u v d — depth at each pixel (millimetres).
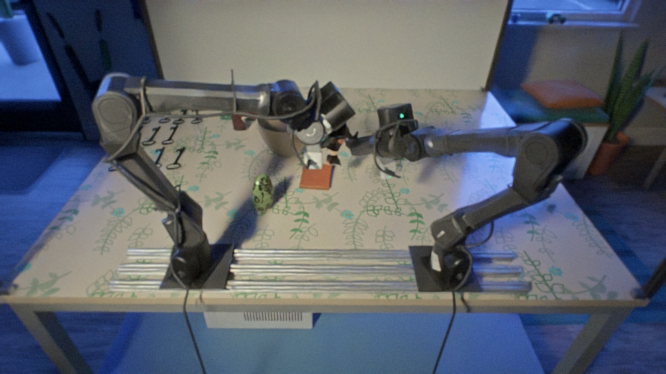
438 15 1592
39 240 998
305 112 710
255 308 914
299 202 1137
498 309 924
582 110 2244
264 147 1366
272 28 1617
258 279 915
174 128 1446
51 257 954
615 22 2422
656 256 2044
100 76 2559
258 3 1560
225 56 1684
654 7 2361
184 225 781
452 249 846
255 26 1612
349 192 1178
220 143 1381
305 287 874
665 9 2369
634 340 1661
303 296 880
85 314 1705
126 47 2451
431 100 1690
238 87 691
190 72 1725
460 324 1432
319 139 760
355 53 1682
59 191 2363
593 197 2423
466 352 1347
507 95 2381
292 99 689
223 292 881
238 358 1313
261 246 997
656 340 1663
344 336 1385
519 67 2569
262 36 1636
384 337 1385
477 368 1303
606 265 971
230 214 1090
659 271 852
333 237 1028
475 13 1589
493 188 1208
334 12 1582
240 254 947
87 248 980
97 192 1154
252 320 1374
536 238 1040
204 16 1587
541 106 2278
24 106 2752
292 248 994
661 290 1865
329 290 884
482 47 1671
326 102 722
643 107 2757
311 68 1719
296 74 1735
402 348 1354
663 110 2374
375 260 962
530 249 1008
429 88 1779
